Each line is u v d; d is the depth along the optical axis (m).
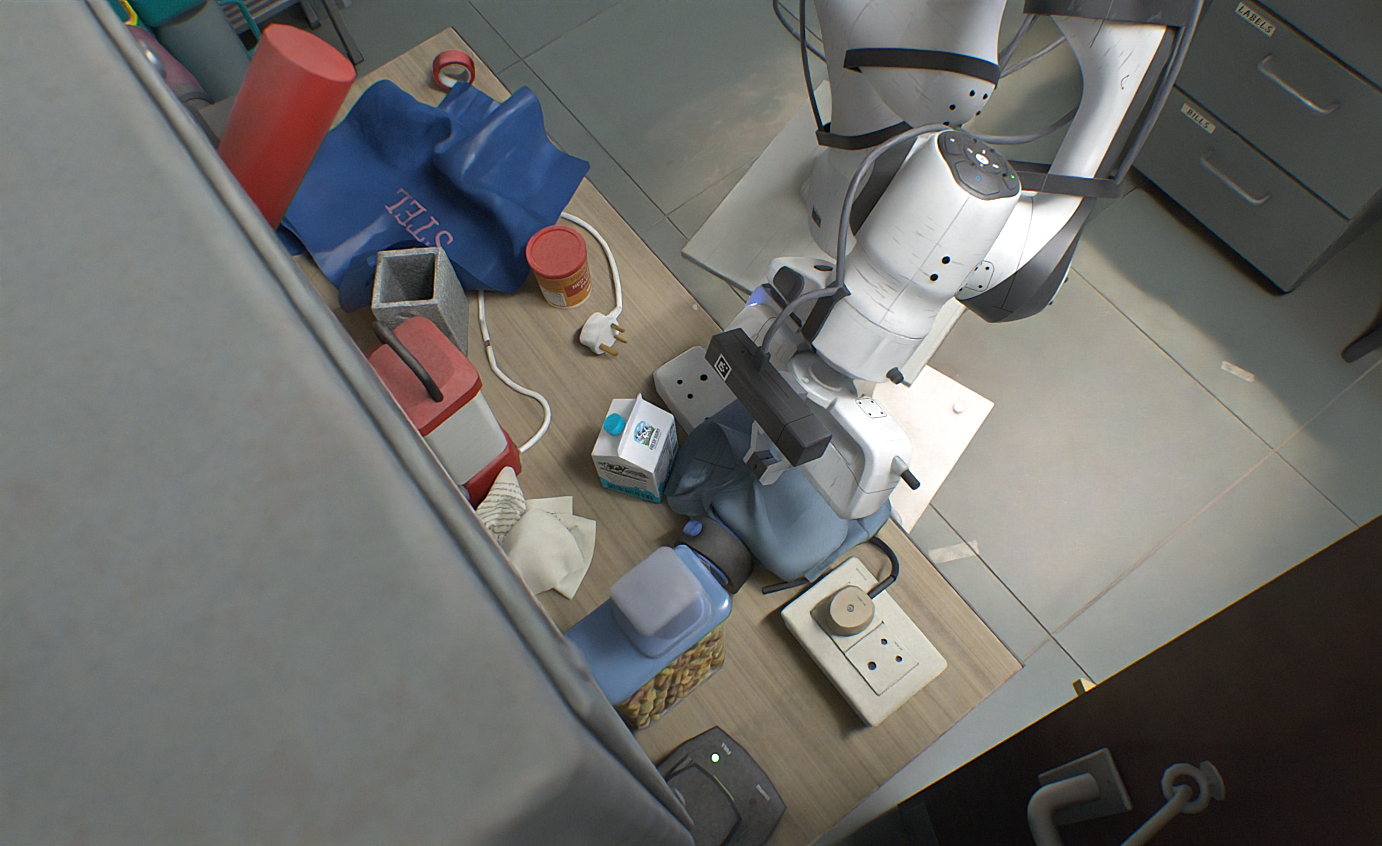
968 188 0.703
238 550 0.157
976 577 1.827
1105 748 0.715
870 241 0.747
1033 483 1.893
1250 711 0.519
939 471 1.897
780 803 0.848
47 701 0.149
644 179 2.223
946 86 0.950
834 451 0.817
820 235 1.305
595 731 0.171
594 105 2.315
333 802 0.141
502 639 0.151
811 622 0.918
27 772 0.145
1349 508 1.840
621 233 1.146
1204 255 2.069
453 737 0.144
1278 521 1.838
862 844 1.660
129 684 0.149
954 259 0.725
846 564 0.938
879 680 0.892
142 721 0.147
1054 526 1.857
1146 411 1.938
